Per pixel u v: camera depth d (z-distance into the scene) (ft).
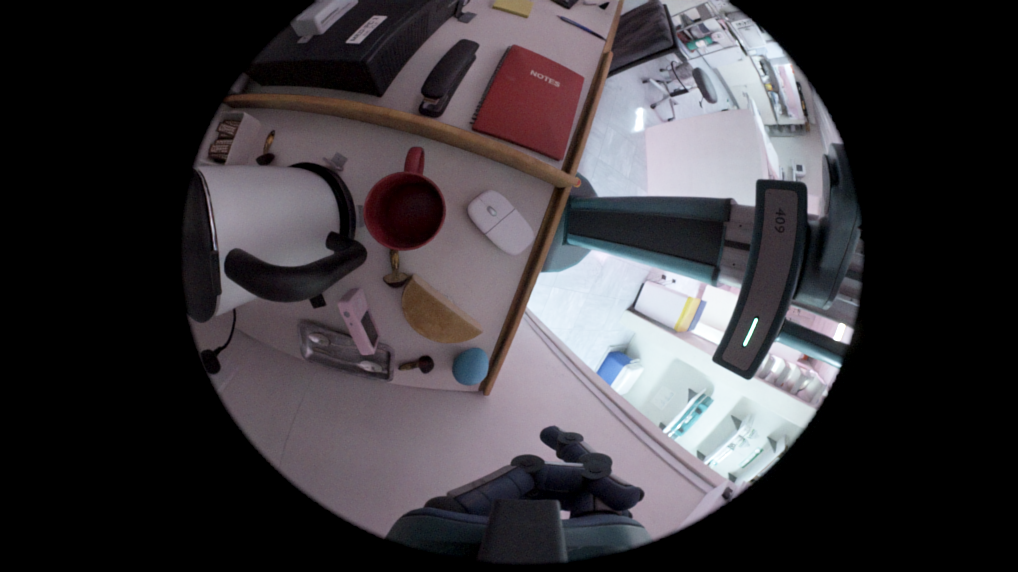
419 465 0.514
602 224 2.367
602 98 3.687
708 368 2.747
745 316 0.549
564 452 0.249
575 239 2.863
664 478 0.510
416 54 0.650
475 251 1.020
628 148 4.204
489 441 0.811
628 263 4.898
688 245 1.391
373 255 0.841
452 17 0.615
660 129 3.814
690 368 3.806
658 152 4.066
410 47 0.547
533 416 1.106
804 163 4.820
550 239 1.095
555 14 0.793
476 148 0.825
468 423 0.909
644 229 1.818
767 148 5.297
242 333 0.494
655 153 4.153
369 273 0.847
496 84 0.818
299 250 0.429
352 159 0.706
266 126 0.414
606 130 3.890
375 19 0.300
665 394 4.031
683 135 3.316
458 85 0.773
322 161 0.643
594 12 0.864
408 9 0.332
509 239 0.988
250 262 0.185
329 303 0.782
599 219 2.413
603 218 2.349
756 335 0.480
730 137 2.341
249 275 0.175
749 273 0.560
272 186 0.296
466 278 1.031
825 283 0.240
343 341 0.827
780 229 0.421
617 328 5.351
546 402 1.284
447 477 0.498
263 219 0.261
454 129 0.711
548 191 1.090
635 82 3.924
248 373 0.340
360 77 0.472
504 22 0.727
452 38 0.678
